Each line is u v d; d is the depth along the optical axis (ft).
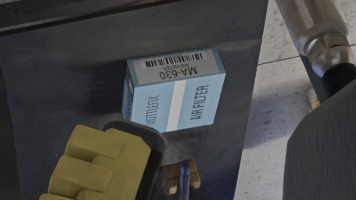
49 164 7.910
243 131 8.378
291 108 9.644
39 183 8.170
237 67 7.356
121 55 6.749
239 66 7.351
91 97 7.144
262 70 8.783
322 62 1.011
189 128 8.038
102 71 6.866
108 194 0.504
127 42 6.624
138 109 6.946
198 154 8.537
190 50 6.940
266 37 8.285
